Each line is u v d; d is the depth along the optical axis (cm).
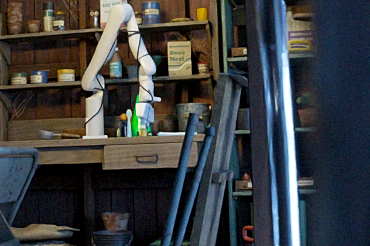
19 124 427.2
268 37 54.7
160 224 418.9
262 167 176.2
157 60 401.0
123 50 428.4
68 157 360.3
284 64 54.3
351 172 10.5
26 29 441.4
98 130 369.3
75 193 430.1
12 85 411.8
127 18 355.2
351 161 10.5
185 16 412.9
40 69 433.3
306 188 364.6
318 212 11.3
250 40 178.3
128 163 348.8
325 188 11.0
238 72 413.8
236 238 377.6
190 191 165.8
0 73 423.7
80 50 424.0
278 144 52.8
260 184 176.1
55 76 431.2
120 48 428.8
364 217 10.7
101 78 373.0
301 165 404.4
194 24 392.6
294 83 400.1
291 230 50.8
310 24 10.5
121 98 427.2
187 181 407.5
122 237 360.5
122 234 360.0
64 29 417.6
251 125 177.2
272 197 52.1
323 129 10.7
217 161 176.1
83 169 420.1
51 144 359.4
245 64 385.4
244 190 368.6
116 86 428.2
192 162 342.5
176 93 420.7
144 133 352.1
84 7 424.8
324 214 11.2
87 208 418.5
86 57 423.8
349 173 10.5
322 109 10.6
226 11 377.4
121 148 349.8
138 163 347.8
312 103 10.9
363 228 10.7
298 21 384.2
